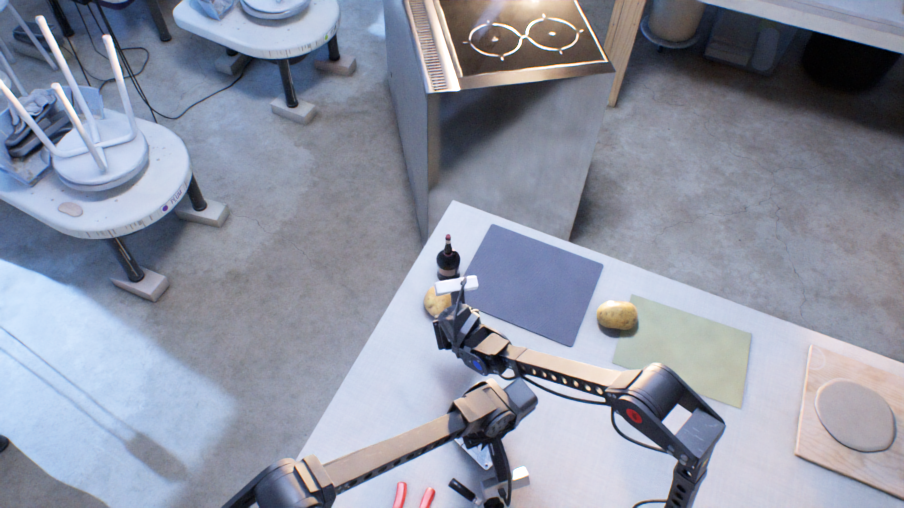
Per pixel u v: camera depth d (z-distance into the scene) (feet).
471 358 4.198
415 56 6.902
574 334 5.295
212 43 11.629
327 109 10.674
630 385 3.124
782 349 5.266
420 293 5.515
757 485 4.624
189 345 8.101
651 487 4.601
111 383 7.786
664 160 10.135
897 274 8.940
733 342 5.284
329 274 8.764
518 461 4.691
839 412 4.892
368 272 8.795
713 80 11.288
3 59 10.079
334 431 4.796
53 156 8.065
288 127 10.409
